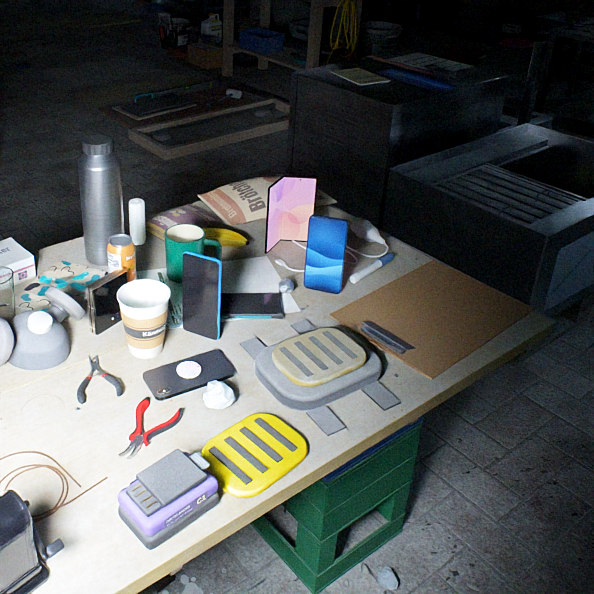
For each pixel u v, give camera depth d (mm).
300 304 1329
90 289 1190
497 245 2217
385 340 1203
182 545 860
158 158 3909
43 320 1156
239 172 3738
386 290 1367
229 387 1073
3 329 1109
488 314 1296
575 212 2294
